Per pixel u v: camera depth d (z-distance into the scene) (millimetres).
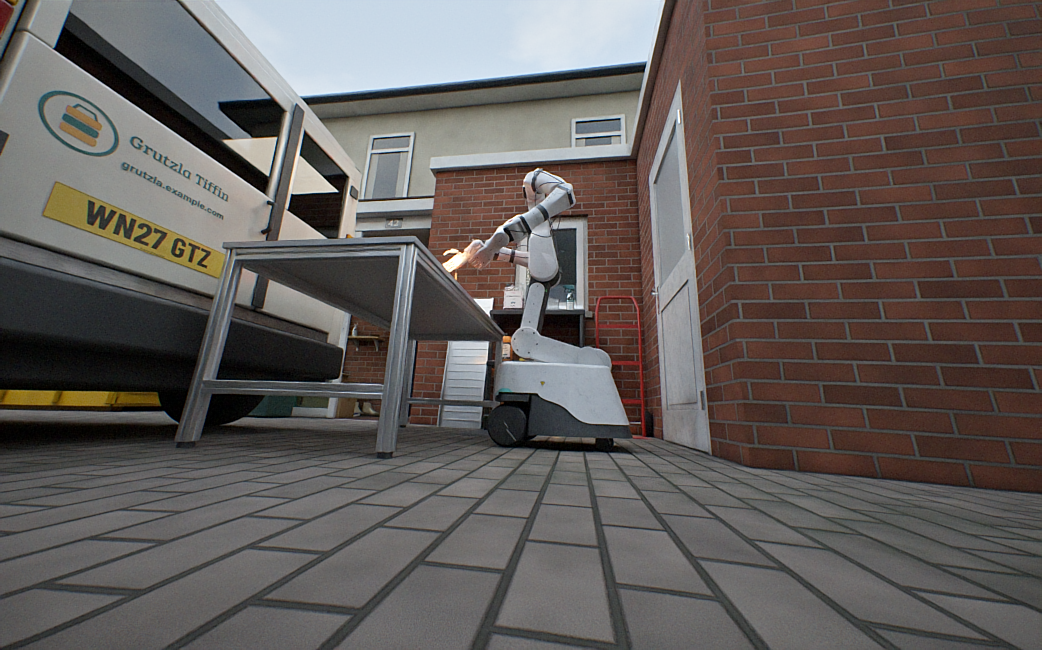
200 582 346
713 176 1630
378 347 5367
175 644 263
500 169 3938
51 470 865
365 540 451
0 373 1092
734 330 1412
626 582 369
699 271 1811
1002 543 610
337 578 354
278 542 439
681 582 376
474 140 6038
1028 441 1205
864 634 313
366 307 2212
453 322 2507
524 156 3864
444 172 4038
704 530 551
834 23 1673
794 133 1573
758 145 1584
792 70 1648
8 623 286
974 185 1417
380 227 4191
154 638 270
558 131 5837
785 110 1605
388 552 417
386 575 362
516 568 388
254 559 393
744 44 1718
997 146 1440
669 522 582
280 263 1561
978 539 622
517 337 1910
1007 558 538
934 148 1472
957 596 401
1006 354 1270
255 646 259
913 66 1568
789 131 1578
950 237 1383
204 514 542
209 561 389
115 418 2892
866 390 1297
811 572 426
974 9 1590
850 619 334
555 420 1599
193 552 411
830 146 1535
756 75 1669
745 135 1604
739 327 1409
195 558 396
